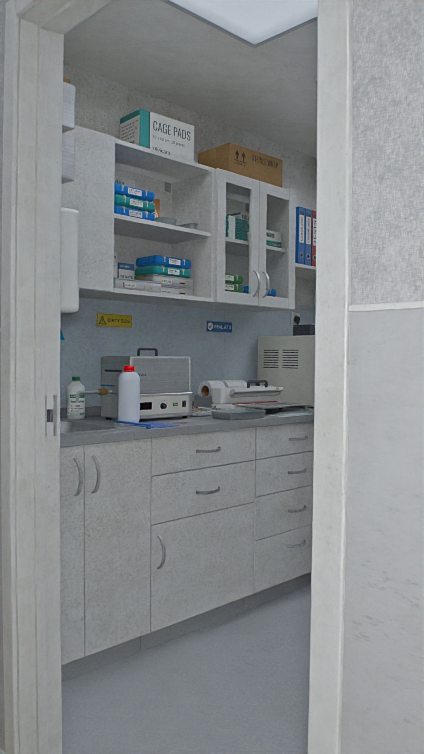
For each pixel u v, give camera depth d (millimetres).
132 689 2185
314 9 2284
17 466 1630
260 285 3213
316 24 2411
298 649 2507
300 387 3420
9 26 1613
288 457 2993
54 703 1719
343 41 883
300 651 2490
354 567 890
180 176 3070
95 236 2510
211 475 2635
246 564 2803
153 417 2673
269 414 3063
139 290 2720
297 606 2954
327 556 914
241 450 2761
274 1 2236
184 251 3128
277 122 3447
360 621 884
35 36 1630
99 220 2522
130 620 2354
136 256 3044
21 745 1650
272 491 2916
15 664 1641
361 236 882
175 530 2502
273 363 3555
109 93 2925
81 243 2466
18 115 1606
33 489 1663
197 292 3063
